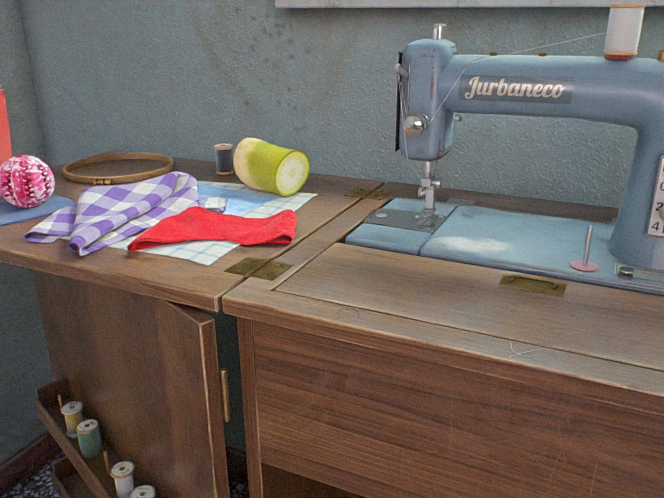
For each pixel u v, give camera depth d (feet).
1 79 3.963
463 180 3.119
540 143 2.898
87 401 3.075
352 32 3.105
